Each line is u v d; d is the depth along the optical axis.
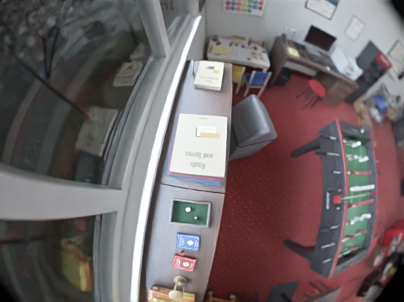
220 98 0.716
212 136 0.562
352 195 0.664
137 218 0.465
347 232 0.551
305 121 1.785
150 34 0.547
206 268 0.434
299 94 1.838
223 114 0.680
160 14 0.476
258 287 1.018
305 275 0.947
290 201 1.417
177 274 0.427
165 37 0.604
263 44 1.646
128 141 0.520
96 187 0.343
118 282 0.347
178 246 0.464
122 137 0.528
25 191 0.113
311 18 1.013
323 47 1.222
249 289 1.024
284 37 1.404
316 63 1.279
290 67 2.030
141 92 0.604
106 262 0.346
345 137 0.849
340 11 0.613
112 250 0.368
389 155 1.252
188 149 0.550
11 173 0.093
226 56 1.658
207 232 0.496
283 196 1.452
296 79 2.101
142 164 0.541
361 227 0.514
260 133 0.924
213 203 0.539
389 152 1.277
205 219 0.511
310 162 1.560
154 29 0.518
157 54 0.674
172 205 0.519
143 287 0.395
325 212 0.757
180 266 0.429
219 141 0.553
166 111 0.621
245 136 1.021
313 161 1.560
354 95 1.546
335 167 0.775
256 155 1.668
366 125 1.488
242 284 1.072
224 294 1.032
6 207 0.065
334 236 0.549
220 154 0.534
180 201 0.544
